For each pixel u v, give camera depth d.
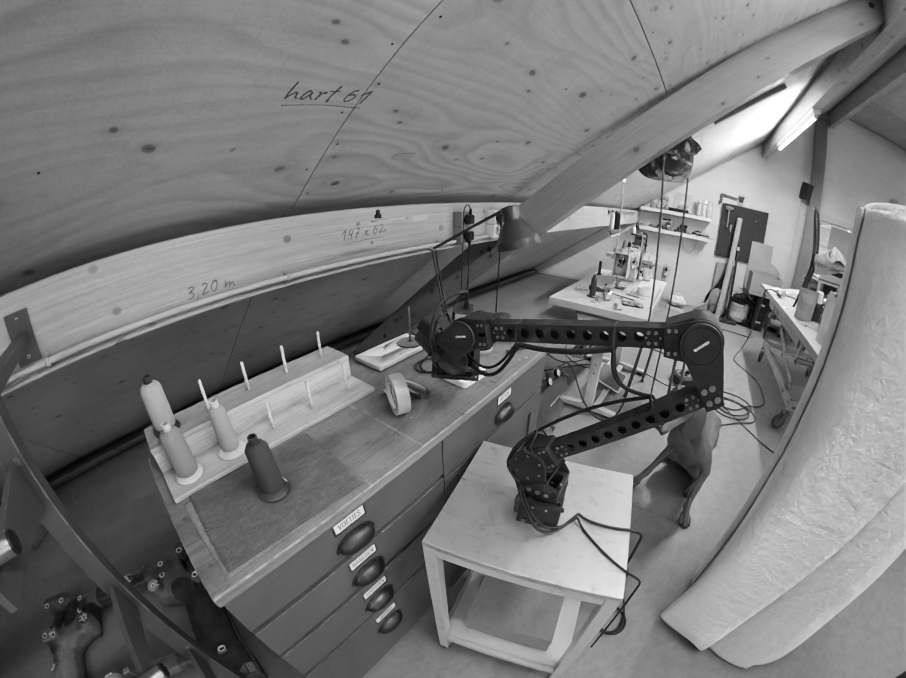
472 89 0.738
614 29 0.647
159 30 0.203
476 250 1.953
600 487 0.803
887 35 0.427
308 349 2.793
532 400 1.249
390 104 0.660
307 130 0.599
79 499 1.078
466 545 0.651
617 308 1.814
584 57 0.751
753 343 3.634
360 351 2.945
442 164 1.076
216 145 0.474
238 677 0.526
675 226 4.601
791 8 0.564
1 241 0.207
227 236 0.685
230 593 0.367
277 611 0.464
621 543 0.649
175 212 0.549
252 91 0.417
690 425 1.249
